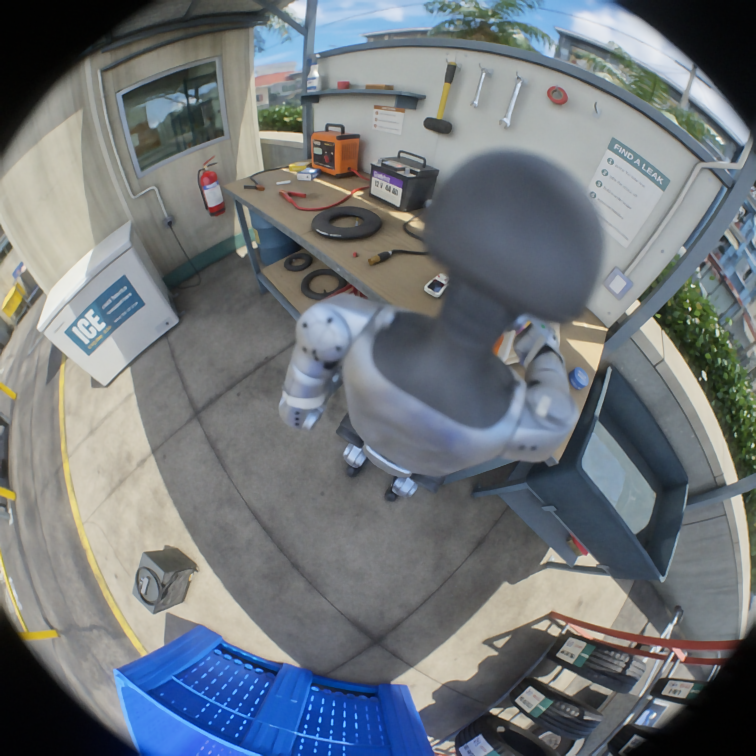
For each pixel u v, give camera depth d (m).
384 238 0.729
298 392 0.345
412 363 0.222
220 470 1.154
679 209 0.245
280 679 0.539
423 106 0.607
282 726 0.243
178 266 1.661
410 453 0.339
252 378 1.429
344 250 0.679
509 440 0.247
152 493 1.001
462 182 0.086
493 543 1.115
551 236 0.075
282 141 1.300
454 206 0.090
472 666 0.736
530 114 0.404
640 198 0.337
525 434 0.230
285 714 0.316
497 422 0.223
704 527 0.420
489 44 0.240
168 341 1.485
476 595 0.971
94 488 0.877
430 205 0.103
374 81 0.599
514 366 0.543
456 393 0.213
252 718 0.234
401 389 0.234
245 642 0.711
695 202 0.181
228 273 1.856
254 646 0.710
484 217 0.084
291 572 0.967
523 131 0.470
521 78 0.310
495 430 0.224
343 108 0.806
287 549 1.021
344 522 1.124
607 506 0.488
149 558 0.627
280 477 1.189
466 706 0.562
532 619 0.872
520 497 1.024
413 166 0.726
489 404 0.220
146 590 0.537
